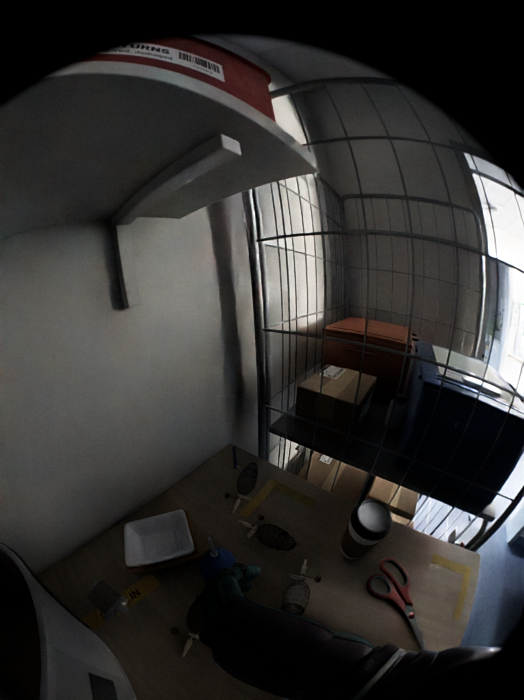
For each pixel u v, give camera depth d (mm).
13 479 238
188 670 160
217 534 366
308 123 416
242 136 92
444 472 273
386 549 270
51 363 253
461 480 270
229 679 146
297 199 523
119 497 396
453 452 278
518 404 163
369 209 633
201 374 466
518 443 146
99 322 288
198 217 334
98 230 231
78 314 261
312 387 512
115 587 275
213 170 153
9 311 188
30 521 265
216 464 526
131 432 383
